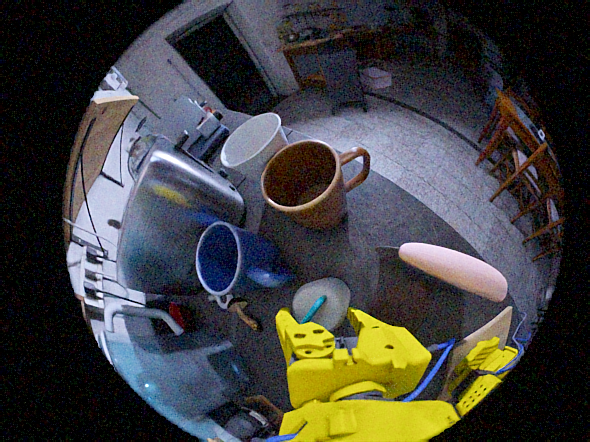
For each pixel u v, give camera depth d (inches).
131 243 3.66
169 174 4.66
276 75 65.83
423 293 5.73
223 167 13.36
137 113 23.46
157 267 5.39
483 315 3.62
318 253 8.03
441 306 5.12
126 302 4.91
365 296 6.63
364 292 6.71
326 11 34.85
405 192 7.65
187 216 6.09
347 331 6.23
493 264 23.84
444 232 6.29
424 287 5.81
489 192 30.37
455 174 37.27
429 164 41.43
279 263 7.79
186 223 6.18
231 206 8.60
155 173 4.01
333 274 7.45
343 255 7.62
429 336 4.73
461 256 2.46
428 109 48.39
